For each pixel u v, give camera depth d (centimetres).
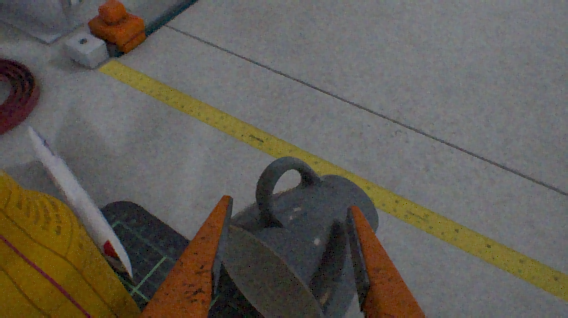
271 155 36.4
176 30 48.0
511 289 29.5
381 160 36.6
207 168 35.3
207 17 49.6
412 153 37.3
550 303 28.9
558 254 31.4
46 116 38.3
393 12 52.0
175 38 46.7
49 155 30.0
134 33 44.0
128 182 34.0
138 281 28.5
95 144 36.4
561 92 43.6
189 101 40.3
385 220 32.7
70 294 16.1
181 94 40.9
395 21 50.8
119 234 30.7
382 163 36.4
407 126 39.5
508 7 54.1
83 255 16.6
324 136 38.1
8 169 34.3
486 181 35.6
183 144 36.8
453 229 32.4
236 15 50.1
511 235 32.3
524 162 37.1
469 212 33.5
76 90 40.7
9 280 13.9
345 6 52.5
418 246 31.4
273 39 47.3
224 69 43.6
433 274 30.0
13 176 33.9
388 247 31.2
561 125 40.4
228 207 19.7
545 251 31.5
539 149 38.2
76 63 43.3
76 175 34.2
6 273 13.9
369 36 48.5
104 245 25.6
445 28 50.3
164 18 49.1
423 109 41.0
